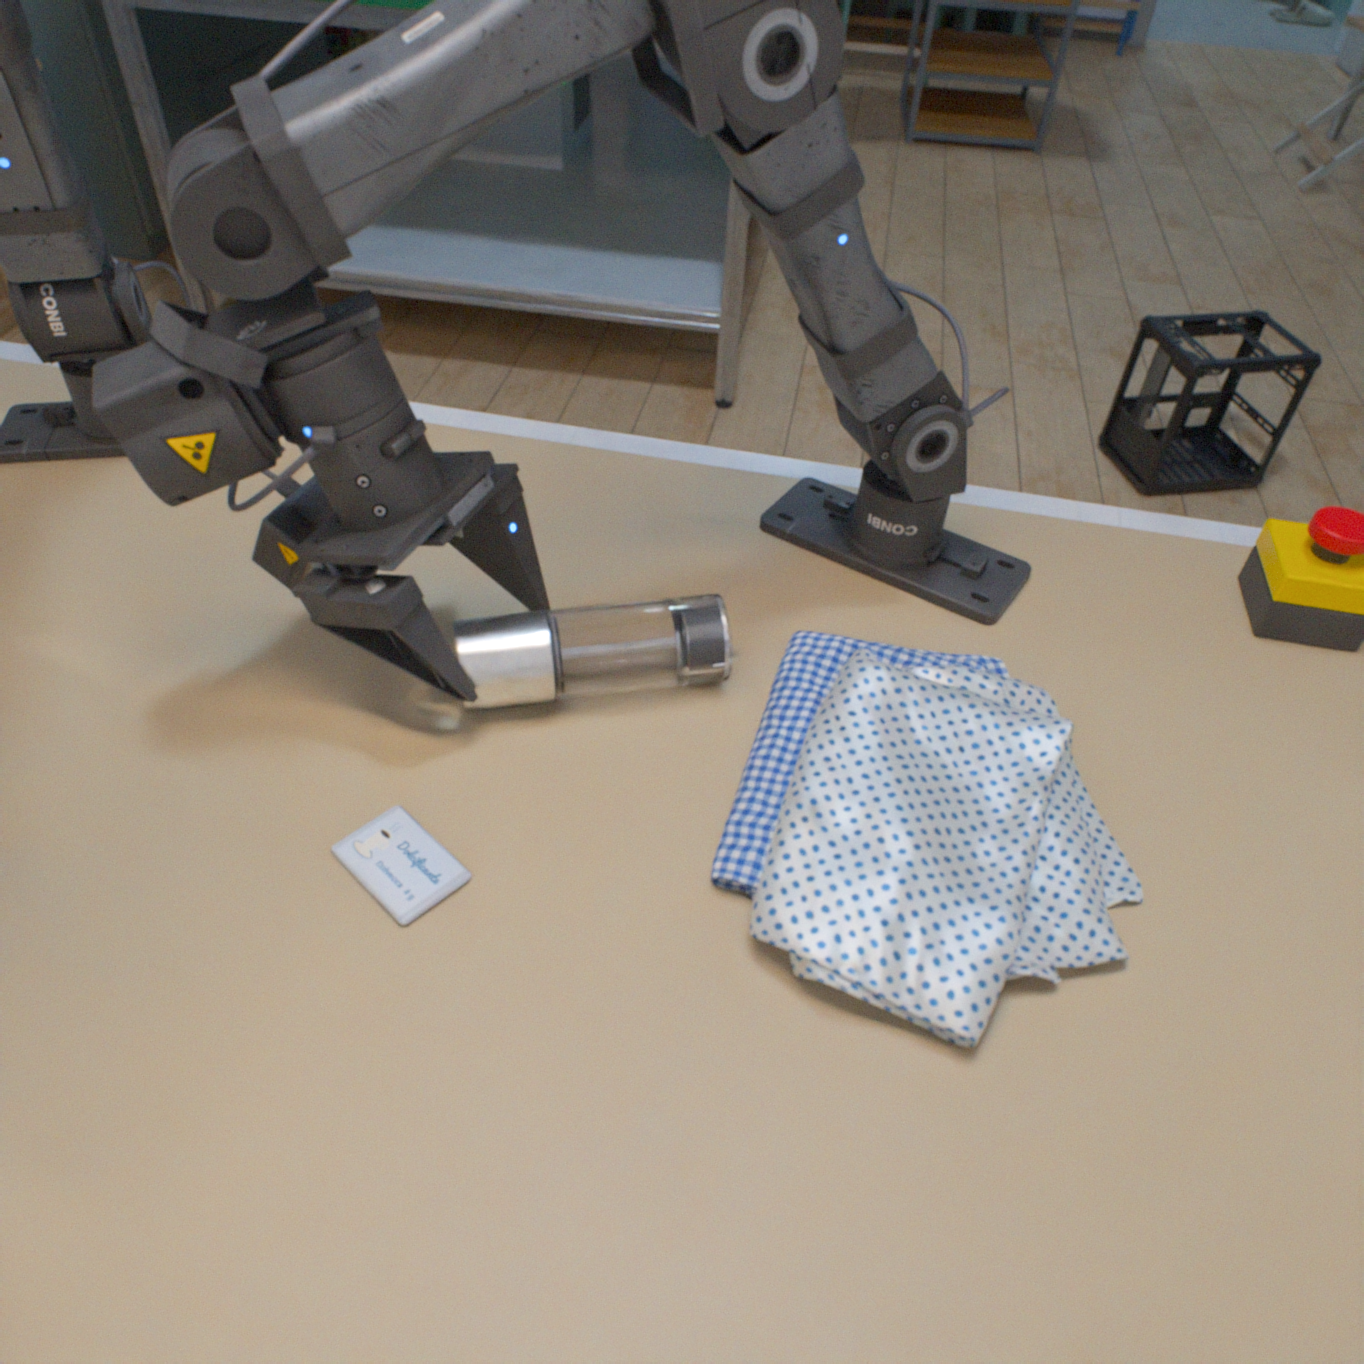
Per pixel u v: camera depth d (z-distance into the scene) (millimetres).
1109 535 816
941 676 643
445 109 456
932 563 764
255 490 811
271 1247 434
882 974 507
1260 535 753
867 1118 483
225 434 517
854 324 609
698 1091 488
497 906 555
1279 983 542
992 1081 498
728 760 635
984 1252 444
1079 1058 508
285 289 484
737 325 2290
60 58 2532
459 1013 511
